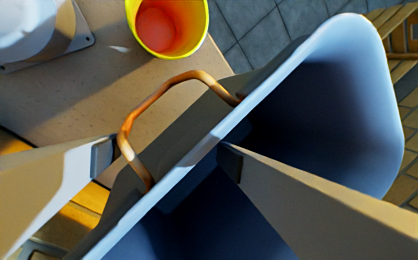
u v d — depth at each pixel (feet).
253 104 0.252
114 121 1.037
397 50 3.309
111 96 0.985
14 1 0.515
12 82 0.831
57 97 0.908
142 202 0.214
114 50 0.913
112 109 1.010
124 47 0.922
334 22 0.265
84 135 1.012
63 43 0.760
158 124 1.127
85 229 0.846
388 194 2.464
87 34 0.839
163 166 0.371
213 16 3.068
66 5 0.706
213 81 0.263
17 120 0.889
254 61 3.612
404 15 2.653
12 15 0.524
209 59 1.083
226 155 0.276
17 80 0.834
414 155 2.566
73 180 0.168
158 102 1.078
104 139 0.239
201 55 1.059
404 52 3.247
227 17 3.147
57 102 0.915
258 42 3.495
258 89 0.238
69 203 0.891
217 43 3.253
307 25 3.701
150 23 0.914
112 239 0.215
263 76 0.288
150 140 1.149
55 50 0.744
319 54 0.337
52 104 0.911
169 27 0.948
